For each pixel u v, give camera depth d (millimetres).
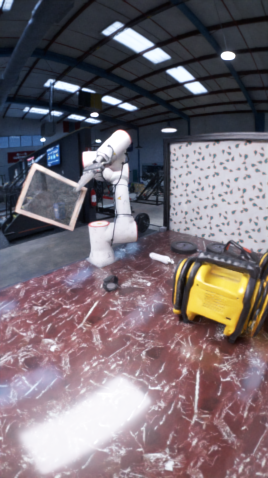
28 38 2171
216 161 1154
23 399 317
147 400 349
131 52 5313
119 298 753
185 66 6004
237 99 8062
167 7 2627
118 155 691
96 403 340
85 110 11770
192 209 1407
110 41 4561
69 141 4918
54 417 288
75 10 2750
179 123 12897
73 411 312
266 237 1035
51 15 1658
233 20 2477
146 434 263
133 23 3469
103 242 1001
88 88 8459
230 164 1091
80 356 479
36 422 264
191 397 344
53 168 6062
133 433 266
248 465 140
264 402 277
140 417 306
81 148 4575
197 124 11949
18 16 2252
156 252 1176
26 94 8047
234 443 202
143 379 409
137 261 1068
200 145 1201
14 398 312
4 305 673
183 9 2496
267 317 563
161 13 2991
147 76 7064
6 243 3866
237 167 1058
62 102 9487
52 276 919
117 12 2985
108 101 10450
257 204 1038
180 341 527
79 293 786
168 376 412
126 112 12395
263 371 366
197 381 386
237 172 1068
